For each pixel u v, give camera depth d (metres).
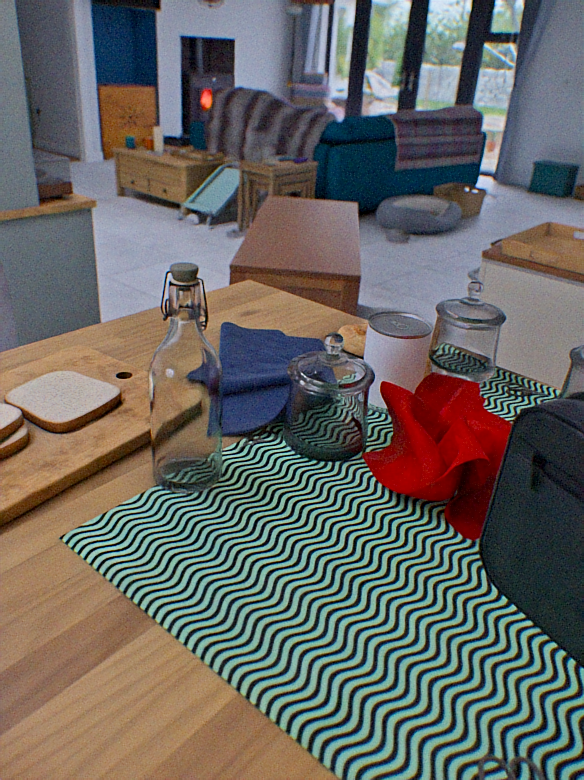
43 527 0.603
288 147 5.410
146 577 0.553
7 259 2.292
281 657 0.489
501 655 0.503
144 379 0.836
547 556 0.497
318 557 0.587
